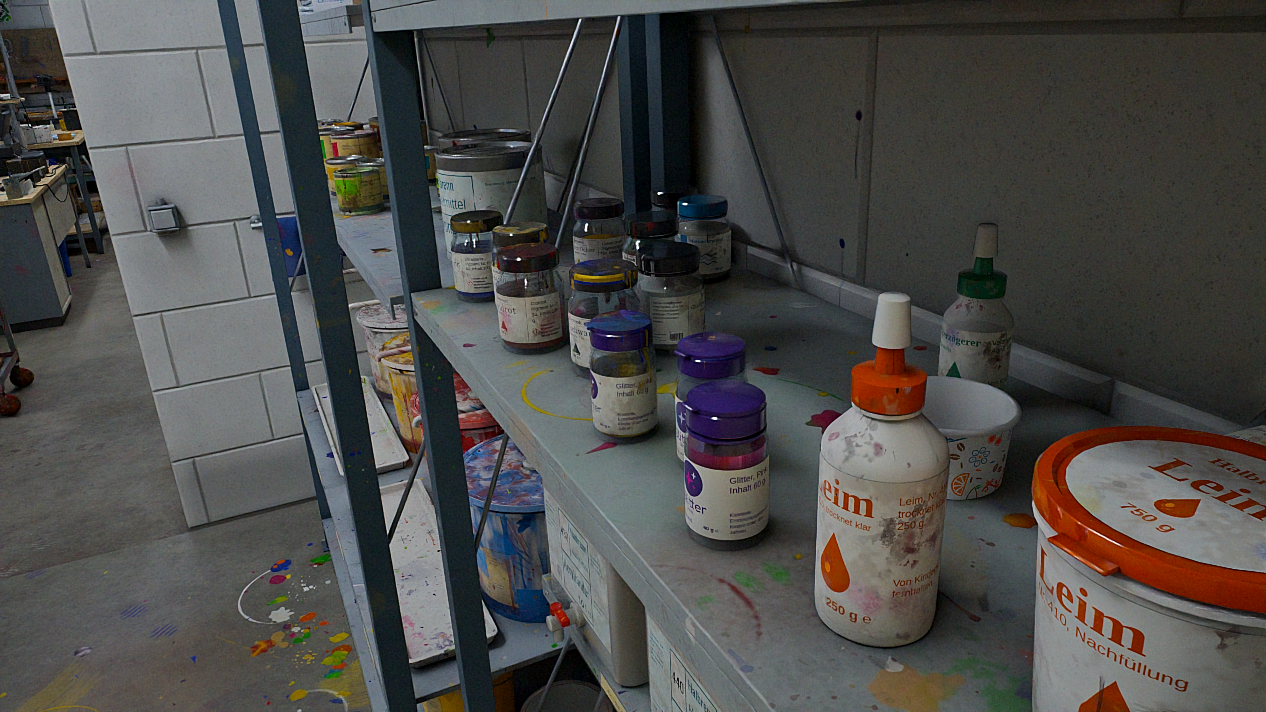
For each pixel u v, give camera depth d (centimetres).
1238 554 27.5
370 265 129.3
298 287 277.6
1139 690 29.3
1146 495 31.0
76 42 233.1
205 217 259.6
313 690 214.1
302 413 240.4
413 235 98.9
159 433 360.4
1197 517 29.5
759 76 96.7
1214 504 30.2
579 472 58.4
